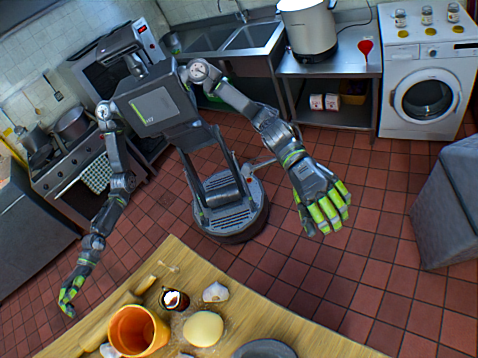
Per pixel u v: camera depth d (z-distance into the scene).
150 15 2.860
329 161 1.245
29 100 1.851
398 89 0.862
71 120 1.804
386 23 0.951
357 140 1.227
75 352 0.235
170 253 0.537
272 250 0.934
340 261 0.651
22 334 0.655
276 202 1.219
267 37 1.884
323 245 0.791
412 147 0.869
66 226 1.476
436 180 0.412
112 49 0.748
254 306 0.296
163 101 0.829
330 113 1.396
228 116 2.318
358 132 1.273
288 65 1.403
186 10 2.653
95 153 1.612
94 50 1.669
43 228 1.341
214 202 1.160
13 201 1.242
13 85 1.810
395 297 0.312
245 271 0.889
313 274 0.675
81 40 2.280
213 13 2.392
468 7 0.612
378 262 0.510
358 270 0.546
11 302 0.944
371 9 1.214
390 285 0.374
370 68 0.933
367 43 0.974
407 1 0.956
